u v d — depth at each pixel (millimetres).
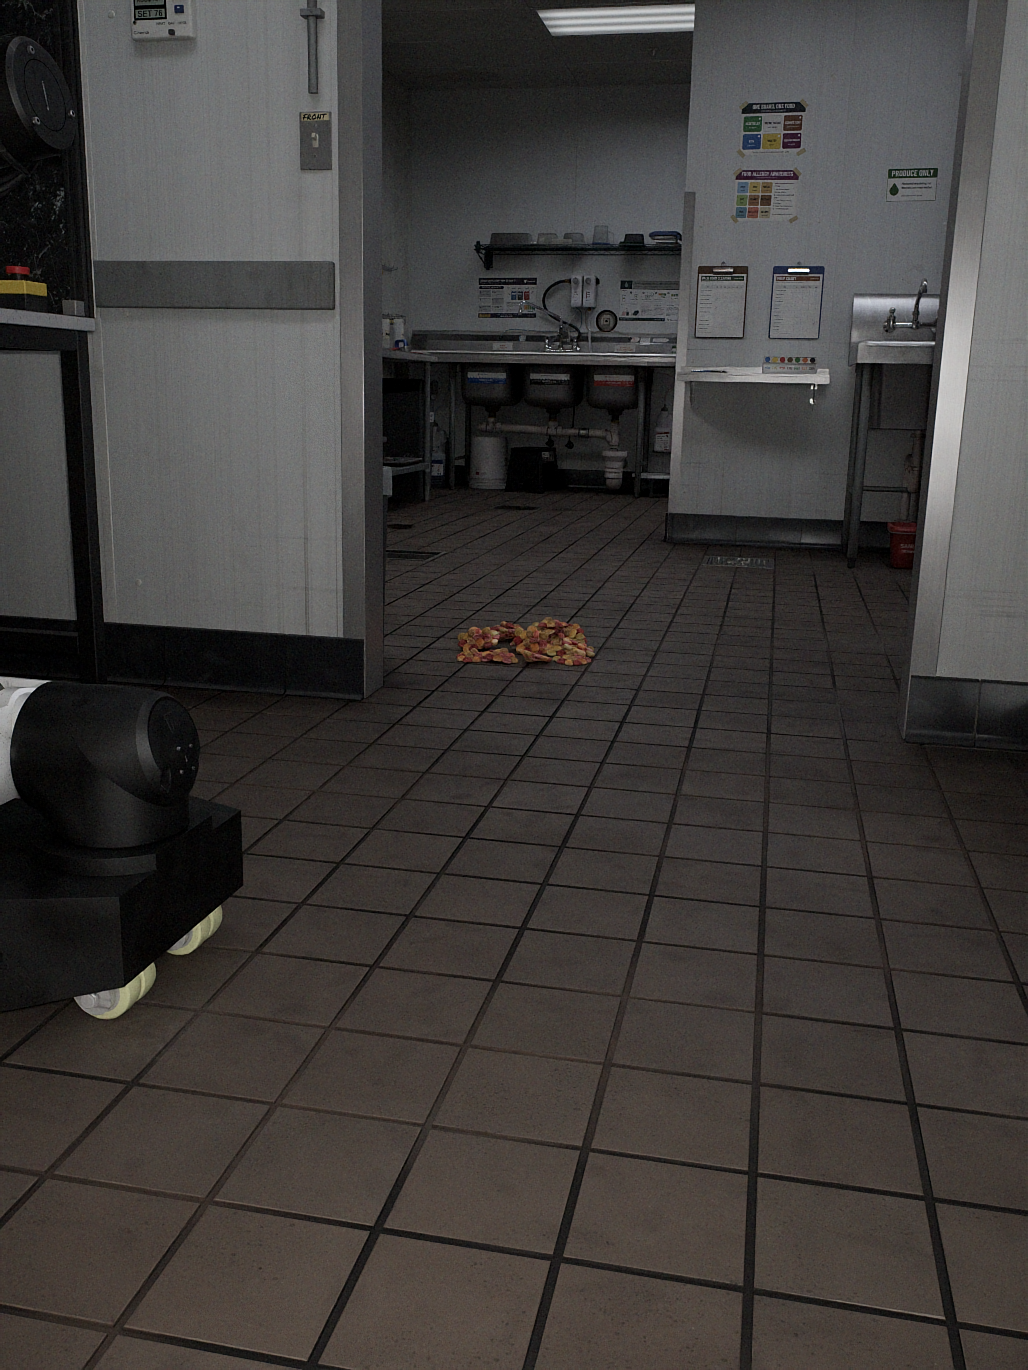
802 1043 1375
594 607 4128
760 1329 952
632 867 1873
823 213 5528
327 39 2534
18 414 2869
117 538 2889
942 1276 1020
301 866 1848
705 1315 965
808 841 2000
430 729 2605
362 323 2647
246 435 2765
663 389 8868
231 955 1554
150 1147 1161
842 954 1597
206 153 2639
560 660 3263
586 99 8532
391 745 2489
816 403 5718
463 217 8885
